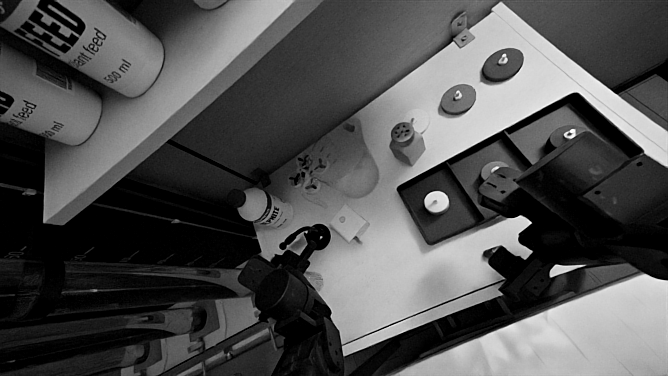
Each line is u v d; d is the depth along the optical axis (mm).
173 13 317
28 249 533
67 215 344
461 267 482
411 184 550
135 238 708
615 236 222
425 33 559
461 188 508
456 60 574
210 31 277
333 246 601
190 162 613
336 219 578
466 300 471
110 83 291
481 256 473
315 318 401
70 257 681
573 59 848
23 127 309
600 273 1062
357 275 562
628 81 1110
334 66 539
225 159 644
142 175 597
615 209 220
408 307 505
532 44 518
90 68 272
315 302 392
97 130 337
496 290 456
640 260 208
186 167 622
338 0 443
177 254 863
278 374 327
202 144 582
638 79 1118
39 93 295
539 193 259
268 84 518
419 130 559
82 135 333
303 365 317
